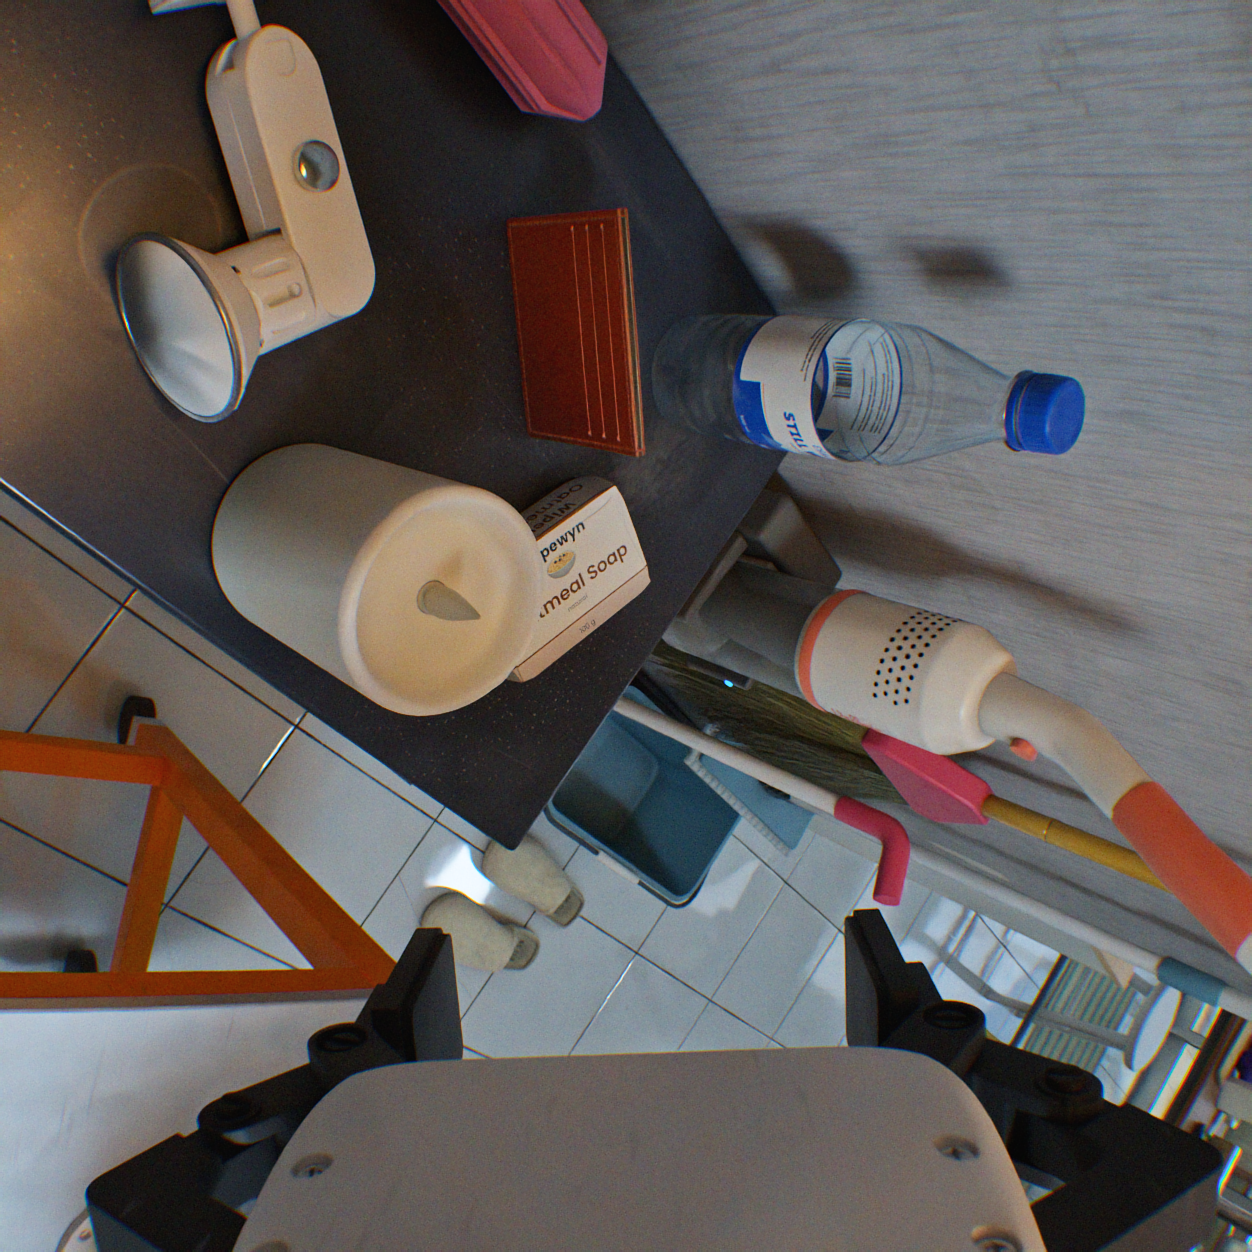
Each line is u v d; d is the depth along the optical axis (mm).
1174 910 1125
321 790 1512
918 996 181
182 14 363
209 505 420
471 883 1734
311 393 435
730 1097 141
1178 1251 135
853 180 488
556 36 413
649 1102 141
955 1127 132
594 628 522
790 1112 136
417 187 440
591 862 1898
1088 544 631
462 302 468
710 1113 137
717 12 444
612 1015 2045
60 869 1296
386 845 1608
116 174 365
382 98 420
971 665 630
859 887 2495
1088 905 1321
